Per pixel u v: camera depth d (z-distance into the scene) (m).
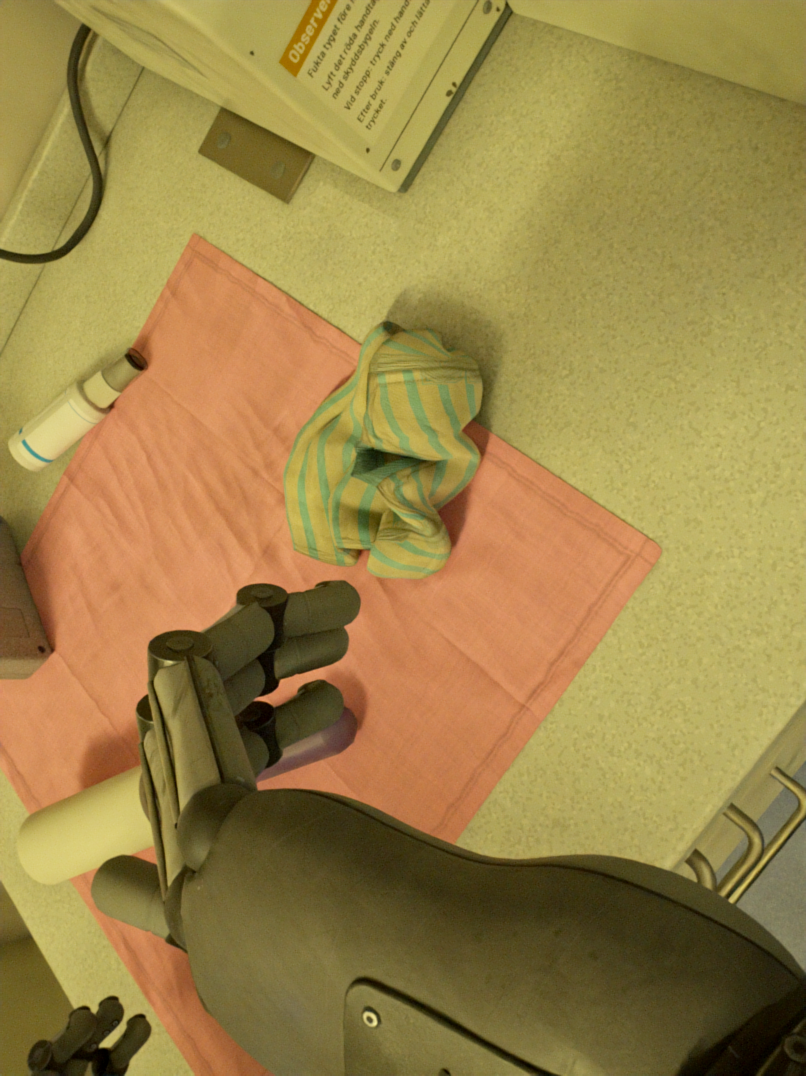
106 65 0.620
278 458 0.514
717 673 0.366
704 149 0.400
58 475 0.628
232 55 0.371
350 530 0.442
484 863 0.138
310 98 0.406
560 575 0.408
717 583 0.371
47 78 0.613
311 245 0.525
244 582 0.514
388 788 0.443
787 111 0.381
